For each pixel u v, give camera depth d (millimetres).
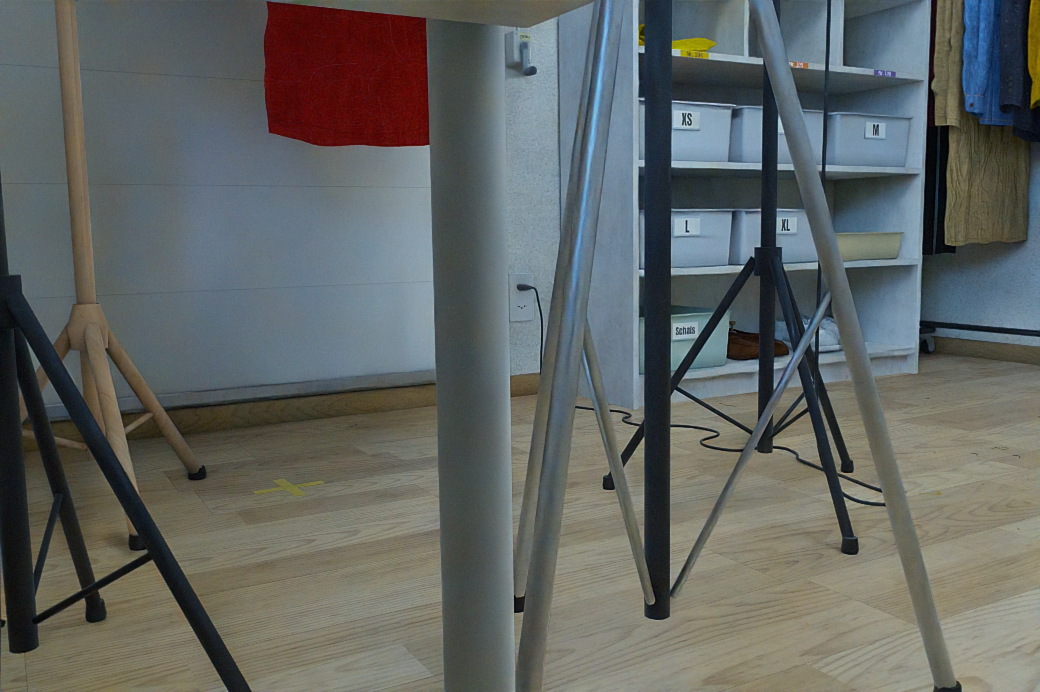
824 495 1736
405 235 2594
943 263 3610
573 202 1031
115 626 1200
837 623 1174
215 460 2086
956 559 1392
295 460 2074
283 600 1277
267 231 2409
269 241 2414
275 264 2427
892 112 3153
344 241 2511
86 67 2168
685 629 1163
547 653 1103
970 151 3071
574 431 2328
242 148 2357
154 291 2290
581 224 770
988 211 3138
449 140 473
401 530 1571
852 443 2150
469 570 498
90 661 1102
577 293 763
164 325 2310
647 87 892
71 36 1594
